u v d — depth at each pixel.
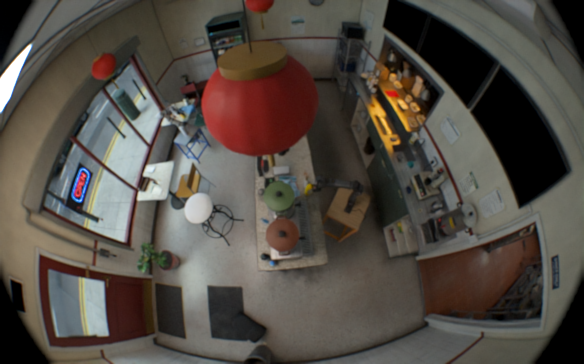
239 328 1.749
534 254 1.547
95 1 0.264
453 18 0.978
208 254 2.432
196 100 3.521
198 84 3.875
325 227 2.636
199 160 3.294
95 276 1.079
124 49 1.580
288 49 3.637
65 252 0.752
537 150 0.484
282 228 1.205
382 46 2.542
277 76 0.332
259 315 2.000
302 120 0.383
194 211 1.820
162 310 1.889
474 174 1.274
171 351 1.446
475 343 0.614
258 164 1.502
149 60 2.427
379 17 2.306
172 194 2.647
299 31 3.262
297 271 2.324
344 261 2.368
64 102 0.846
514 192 0.741
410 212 1.791
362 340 1.734
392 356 1.226
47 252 0.493
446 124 1.611
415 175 1.929
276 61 0.313
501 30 0.502
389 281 2.158
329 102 4.024
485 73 0.865
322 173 3.097
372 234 2.544
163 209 2.785
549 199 0.370
